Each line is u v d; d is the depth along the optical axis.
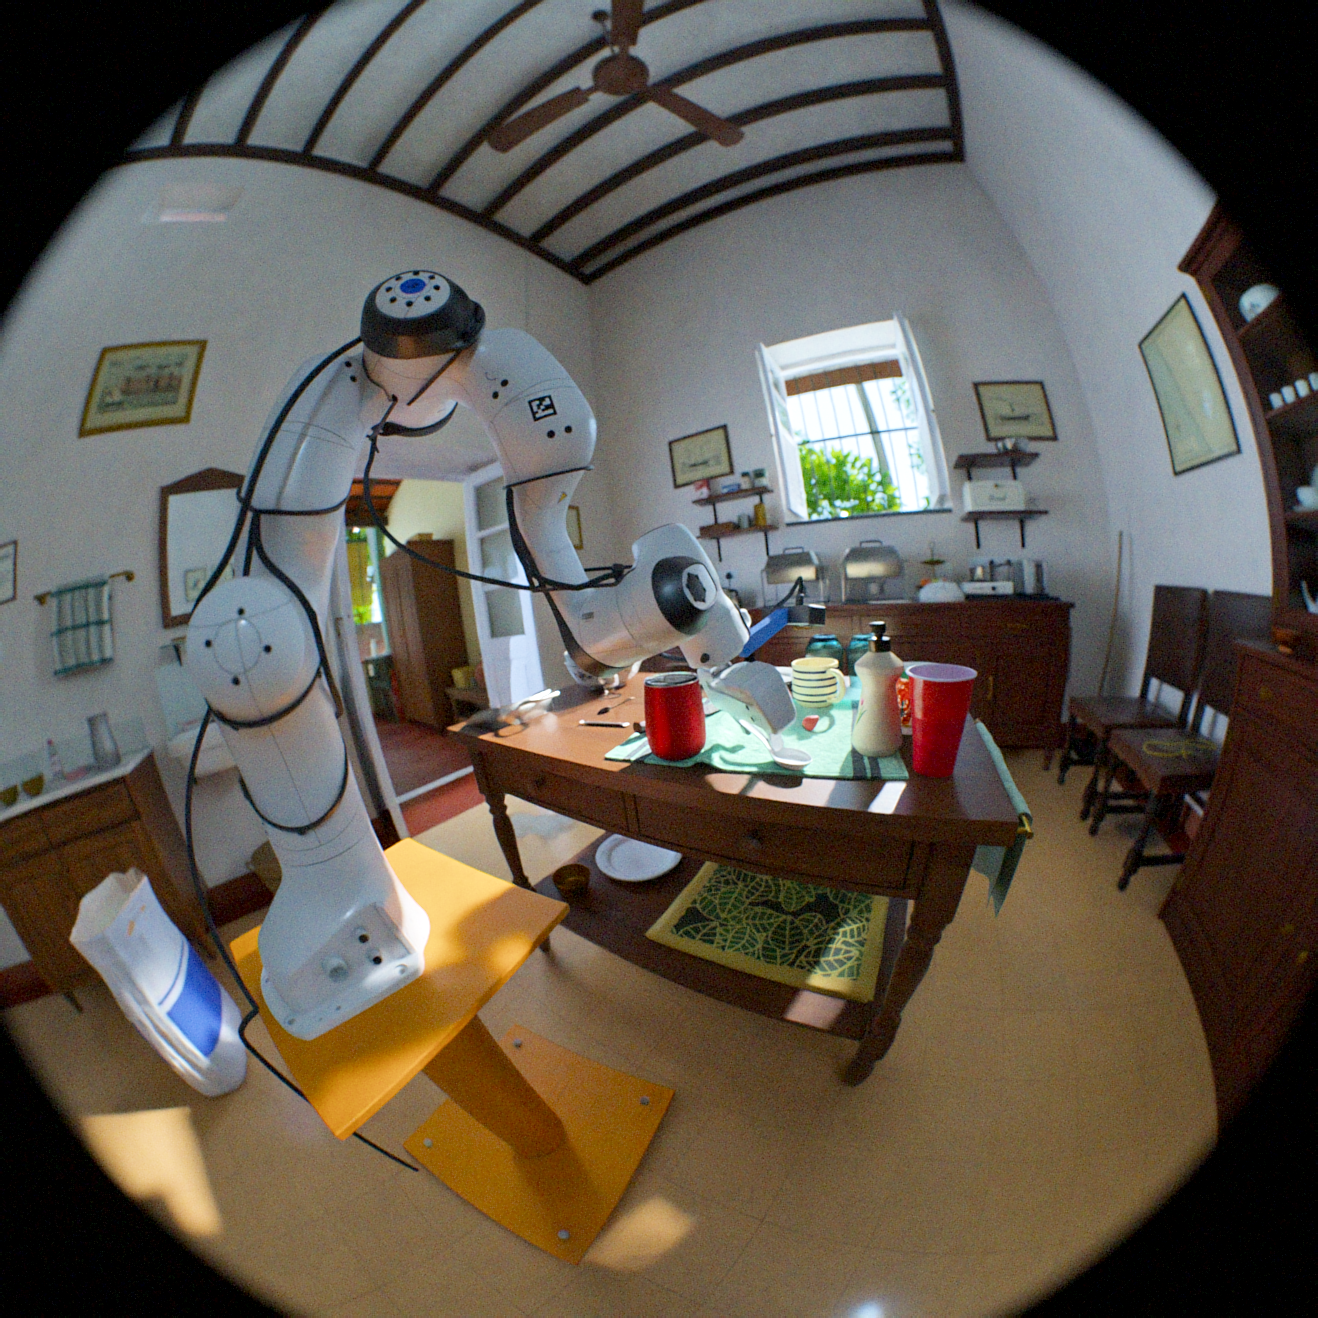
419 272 0.191
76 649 0.401
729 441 2.461
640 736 0.671
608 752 0.624
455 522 3.378
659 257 2.260
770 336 2.067
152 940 0.276
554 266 2.348
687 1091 0.538
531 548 0.412
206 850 0.892
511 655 2.477
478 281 1.817
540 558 0.415
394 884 0.318
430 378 0.276
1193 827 0.475
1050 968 0.500
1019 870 0.880
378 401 0.271
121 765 0.483
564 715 0.871
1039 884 0.781
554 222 1.874
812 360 2.216
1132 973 0.307
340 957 0.225
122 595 0.609
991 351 1.303
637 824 0.606
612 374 2.836
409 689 3.632
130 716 0.657
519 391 0.300
